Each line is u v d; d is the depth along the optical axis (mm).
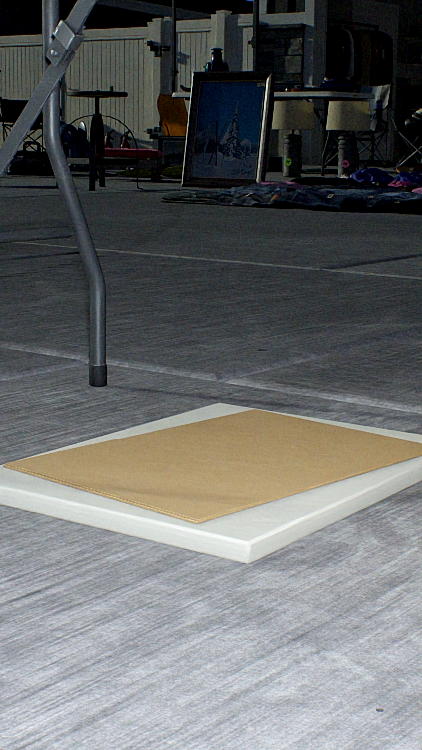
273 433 1624
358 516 1365
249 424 1672
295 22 14949
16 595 1121
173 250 4316
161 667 975
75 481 1387
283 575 1181
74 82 16948
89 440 1587
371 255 4240
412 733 874
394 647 1020
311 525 1297
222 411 1761
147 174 10586
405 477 1463
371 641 1031
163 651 1005
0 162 1688
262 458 1500
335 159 16564
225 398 1954
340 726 883
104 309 2011
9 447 1637
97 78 16703
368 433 1631
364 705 916
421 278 3586
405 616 1085
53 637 1030
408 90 17651
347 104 10577
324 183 9075
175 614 1082
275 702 919
